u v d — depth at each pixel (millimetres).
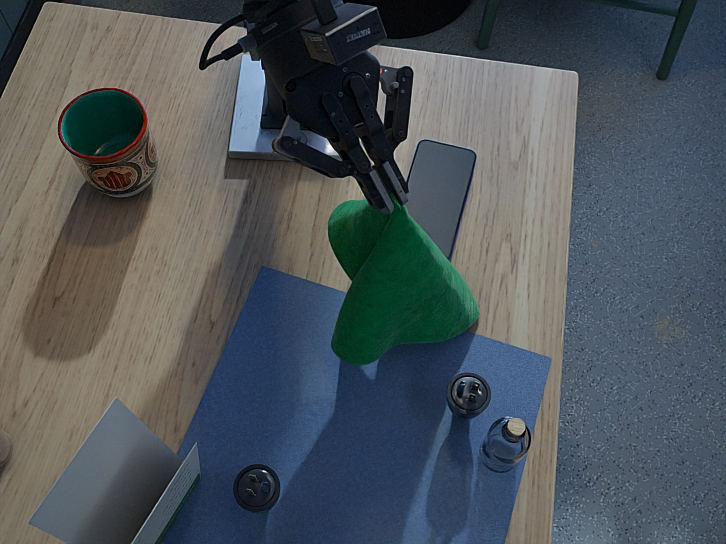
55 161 946
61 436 801
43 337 848
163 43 1028
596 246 1746
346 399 819
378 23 536
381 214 673
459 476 785
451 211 911
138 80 1001
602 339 1651
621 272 1719
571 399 1593
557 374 835
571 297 1692
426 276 720
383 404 817
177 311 863
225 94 993
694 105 1920
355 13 535
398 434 803
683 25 1790
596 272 1719
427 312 763
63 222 910
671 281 1711
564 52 1989
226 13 2035
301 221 913
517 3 2059
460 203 915
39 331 851
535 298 873
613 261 1731
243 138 946
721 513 1498
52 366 834
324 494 776
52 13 1049
